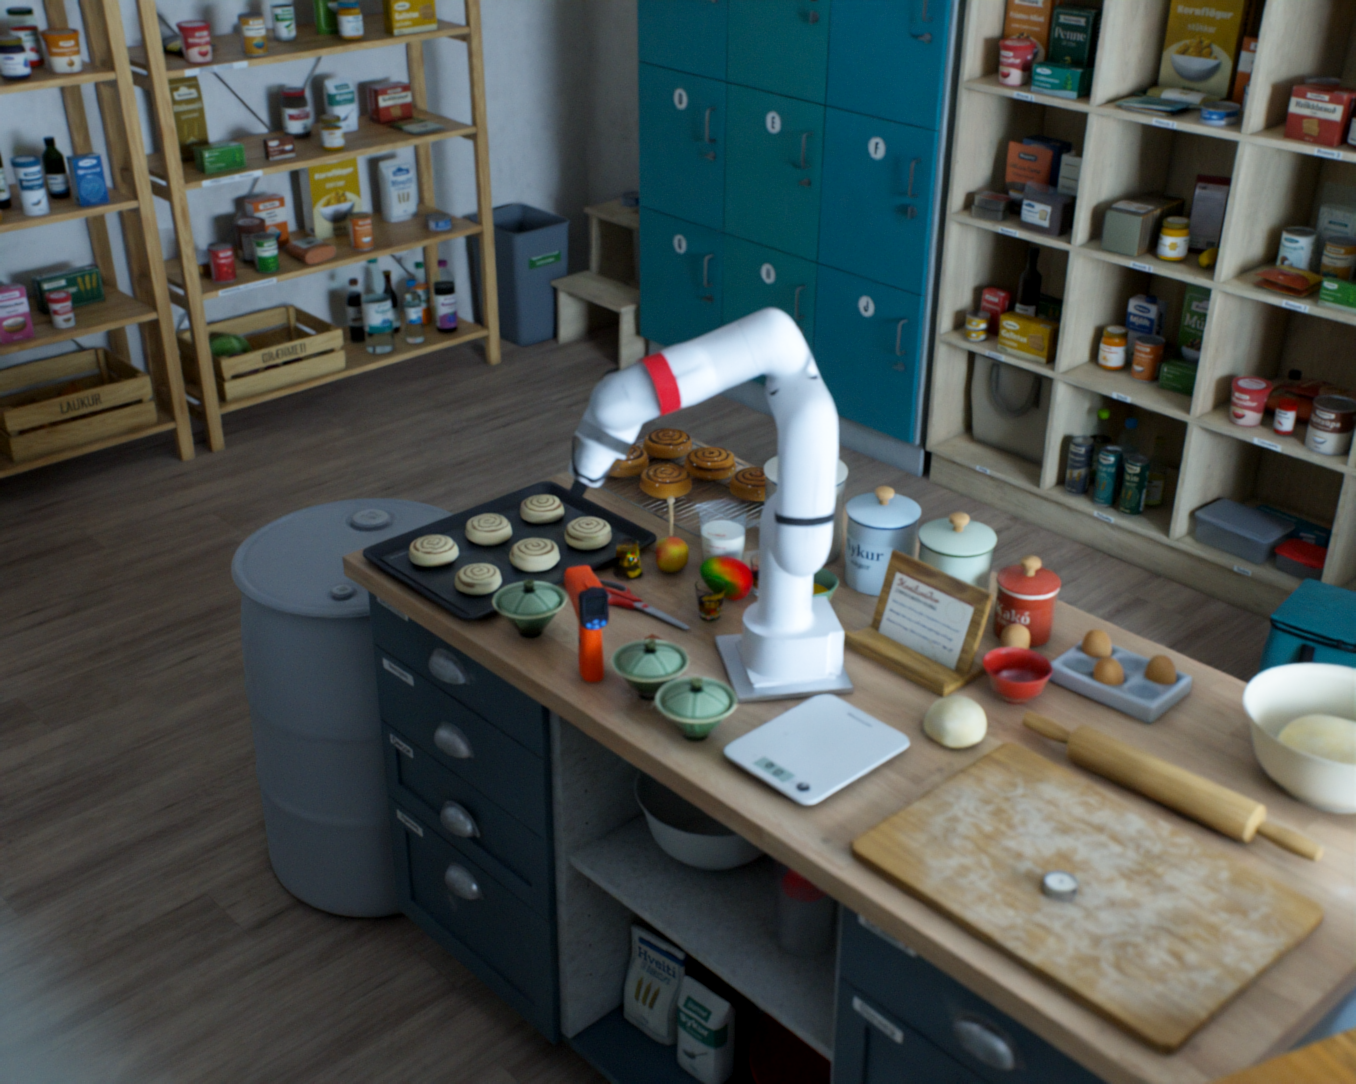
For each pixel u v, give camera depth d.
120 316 4.966
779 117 5.019
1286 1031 1.848
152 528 4.839
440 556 2.743
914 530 2.652
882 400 5.075
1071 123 4.751
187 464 5.224
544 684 2.452
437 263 6.073
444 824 2.841
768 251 5.238
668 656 2.385
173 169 4.879
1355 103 3.817
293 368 5.422
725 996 2.869
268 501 4.994
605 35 6.135
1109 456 4.571
